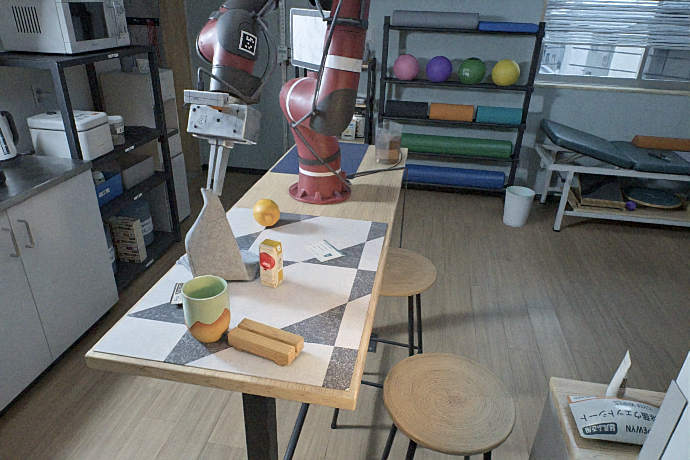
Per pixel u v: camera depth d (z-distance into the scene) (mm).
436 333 2452
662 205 3459
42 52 2291
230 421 1911
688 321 2610
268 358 849
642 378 2200
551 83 3774
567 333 2484
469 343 2388
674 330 2534
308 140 1469
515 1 3521
